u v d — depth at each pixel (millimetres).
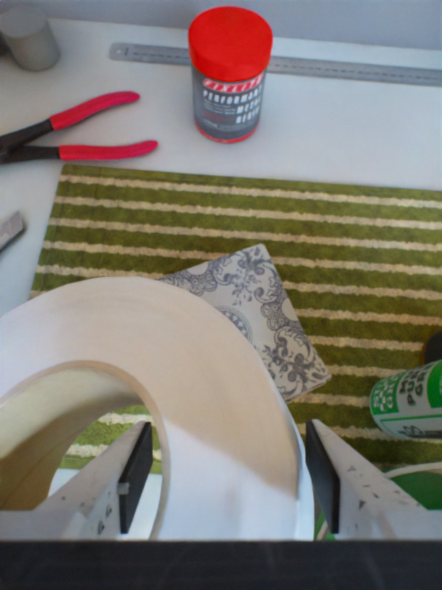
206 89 353
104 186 383
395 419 265
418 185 401
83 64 445
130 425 306
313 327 339
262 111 430
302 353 306
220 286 324
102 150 387
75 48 454
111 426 305
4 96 425
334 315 344
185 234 367
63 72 440
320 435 112
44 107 421
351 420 313
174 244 363
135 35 465
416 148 418
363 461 94
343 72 453
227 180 391
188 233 368
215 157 405
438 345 307
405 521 65
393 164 410
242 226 372
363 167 407
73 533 64
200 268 329
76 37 460
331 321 342
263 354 305
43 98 426
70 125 414
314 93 442
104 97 413
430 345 320
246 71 330
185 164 401
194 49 326
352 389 322
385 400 274
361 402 318
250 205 381
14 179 388
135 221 371
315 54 463
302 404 316
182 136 414
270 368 301
